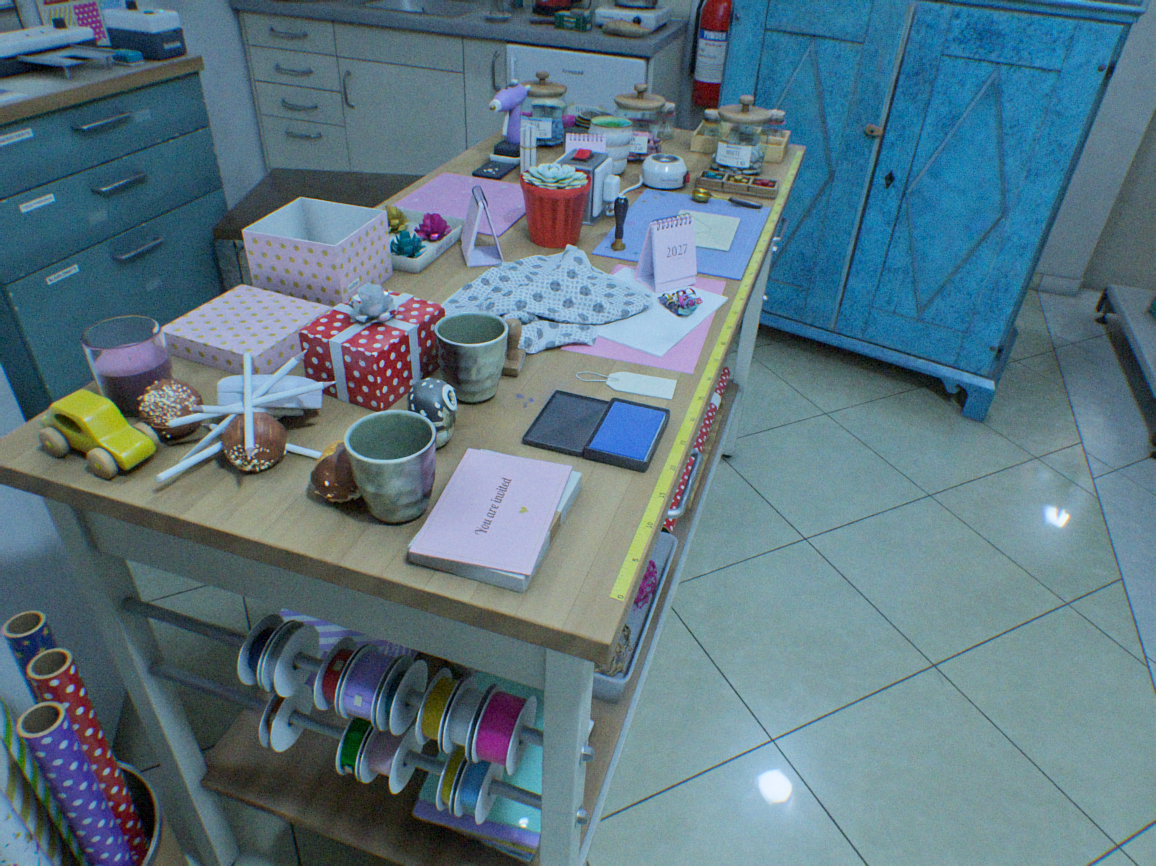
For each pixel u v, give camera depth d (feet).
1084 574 6.821
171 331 3.312
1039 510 7.488
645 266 4.129
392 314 3.199
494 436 3.011
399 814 3.978
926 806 5.055
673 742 5.338
